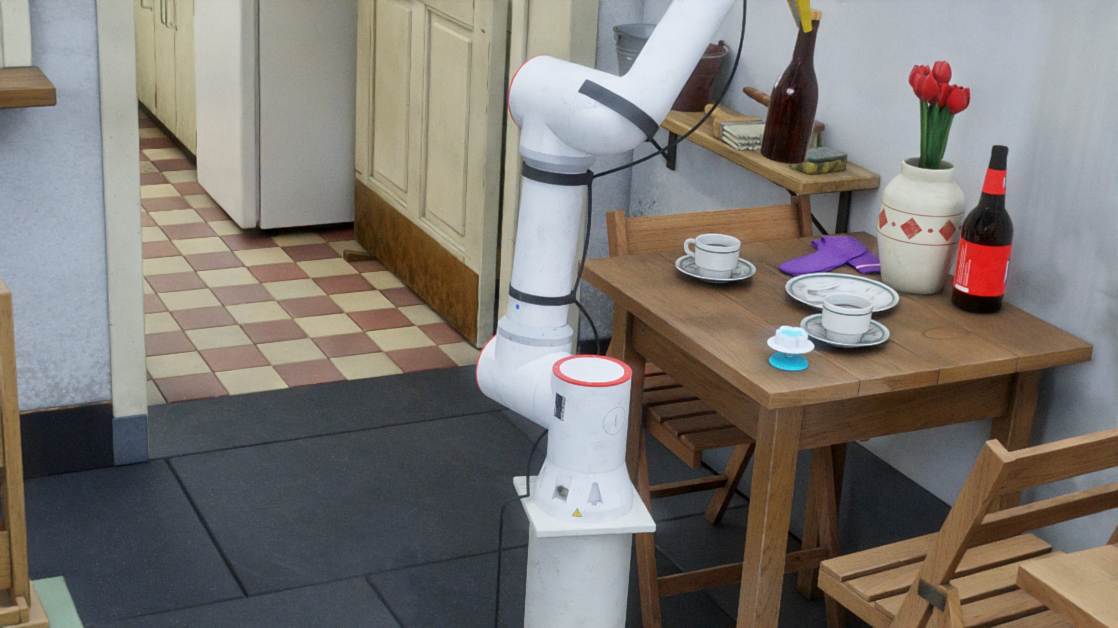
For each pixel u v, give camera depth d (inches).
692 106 141.39
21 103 125.13
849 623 129.09
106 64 135.10
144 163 238.55
